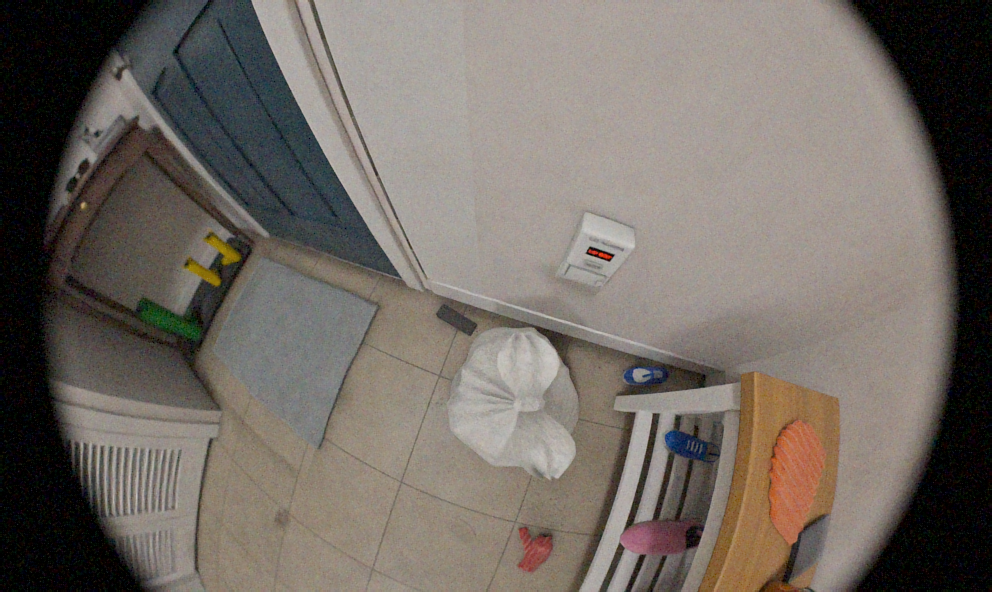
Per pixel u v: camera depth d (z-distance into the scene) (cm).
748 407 19.5
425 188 33.2
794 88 6.0
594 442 55.7
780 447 14.9
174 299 55.3
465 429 38.9
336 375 59.9
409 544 42.0
